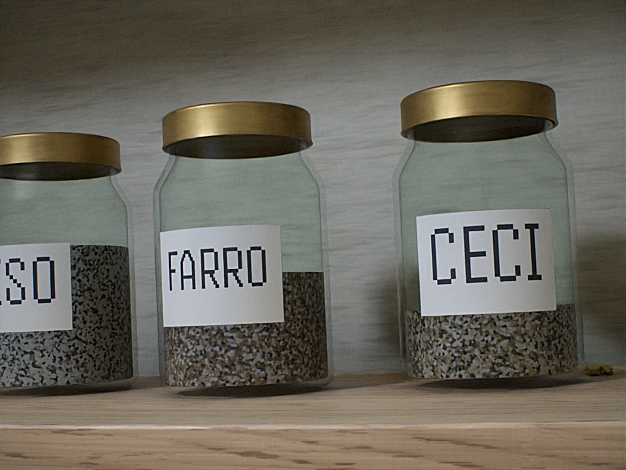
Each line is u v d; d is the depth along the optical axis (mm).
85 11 624
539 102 413
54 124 628
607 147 518
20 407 416
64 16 629
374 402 374
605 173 518
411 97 425
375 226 557
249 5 588
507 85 407
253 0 587
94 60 620
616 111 518
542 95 415
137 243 605
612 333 514
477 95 406
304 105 574
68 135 480
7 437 351
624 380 416
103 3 620
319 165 570
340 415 335
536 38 533
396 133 556
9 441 350
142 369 601
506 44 538
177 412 369
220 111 427
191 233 422
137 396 449
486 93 406
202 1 598
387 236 555
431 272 407
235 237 418
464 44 545
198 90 596
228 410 369
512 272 396
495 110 405
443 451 300
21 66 638
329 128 569
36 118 633
